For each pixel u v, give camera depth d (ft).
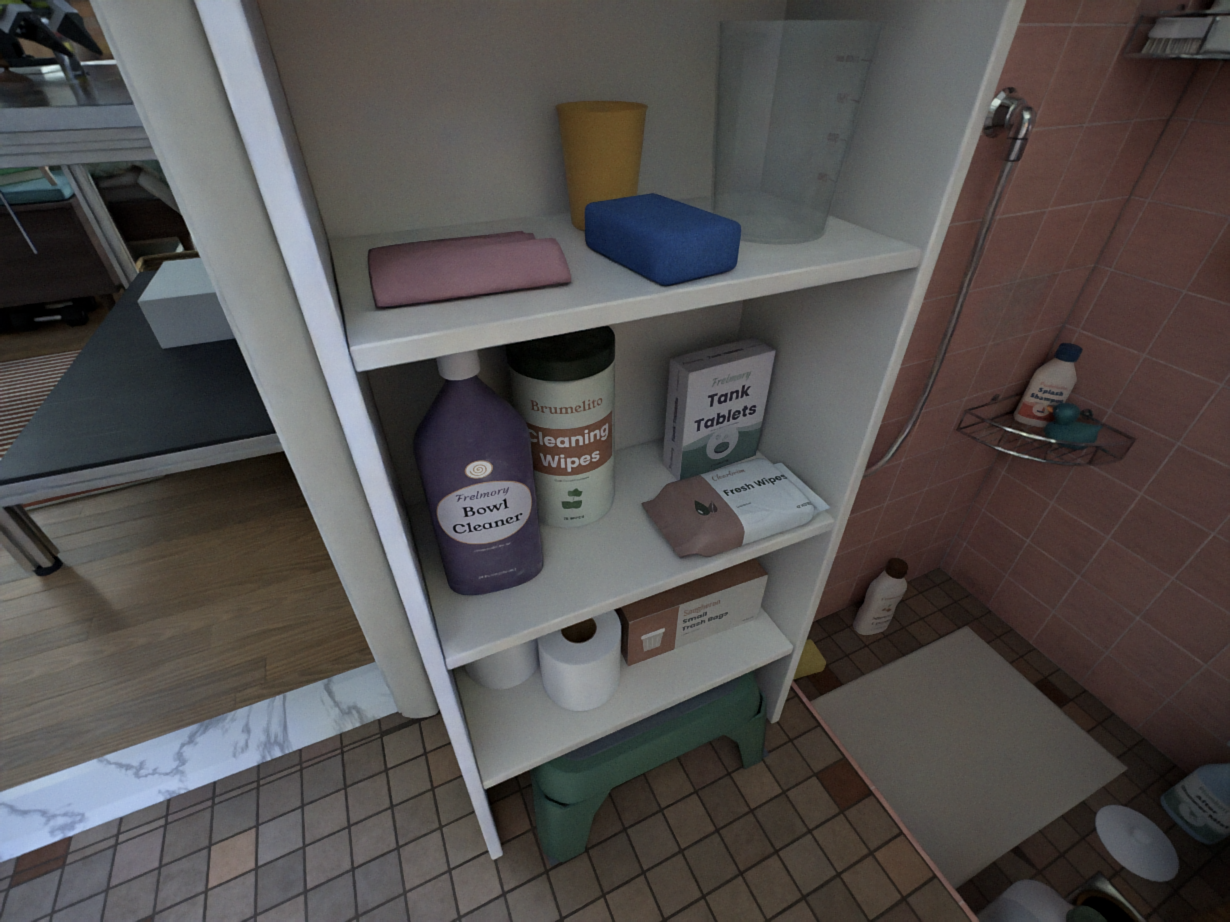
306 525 4.189
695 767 2.829
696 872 2.478
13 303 6.407
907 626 4.376
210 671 3.244
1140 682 3.627
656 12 1.597
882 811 2.672
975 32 1.276
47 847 2.549
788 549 2.451
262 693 3.138
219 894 2.413
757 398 2.233
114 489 4.497
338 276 1.342
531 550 1.796
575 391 1.736
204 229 1.518
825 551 2.224
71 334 6.750
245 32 0.753
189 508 4.333
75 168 5.469
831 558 2.248
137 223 7.490
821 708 3.838
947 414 3.532
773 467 2.151
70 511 4.304
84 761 2.848
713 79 1.763
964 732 3.716
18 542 3.649
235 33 0.749
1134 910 2.990
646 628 2.398
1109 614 3.694
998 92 2.313
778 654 2.577
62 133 2.660
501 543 1.716
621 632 2.478
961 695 3.919
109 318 5.241
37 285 6.406
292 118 1.400
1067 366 3.391
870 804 2.696
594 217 1.415
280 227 0.888
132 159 2.800
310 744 2.916
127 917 2.350
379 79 1.426
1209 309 2.889
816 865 2.499
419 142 1.536
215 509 4.325
